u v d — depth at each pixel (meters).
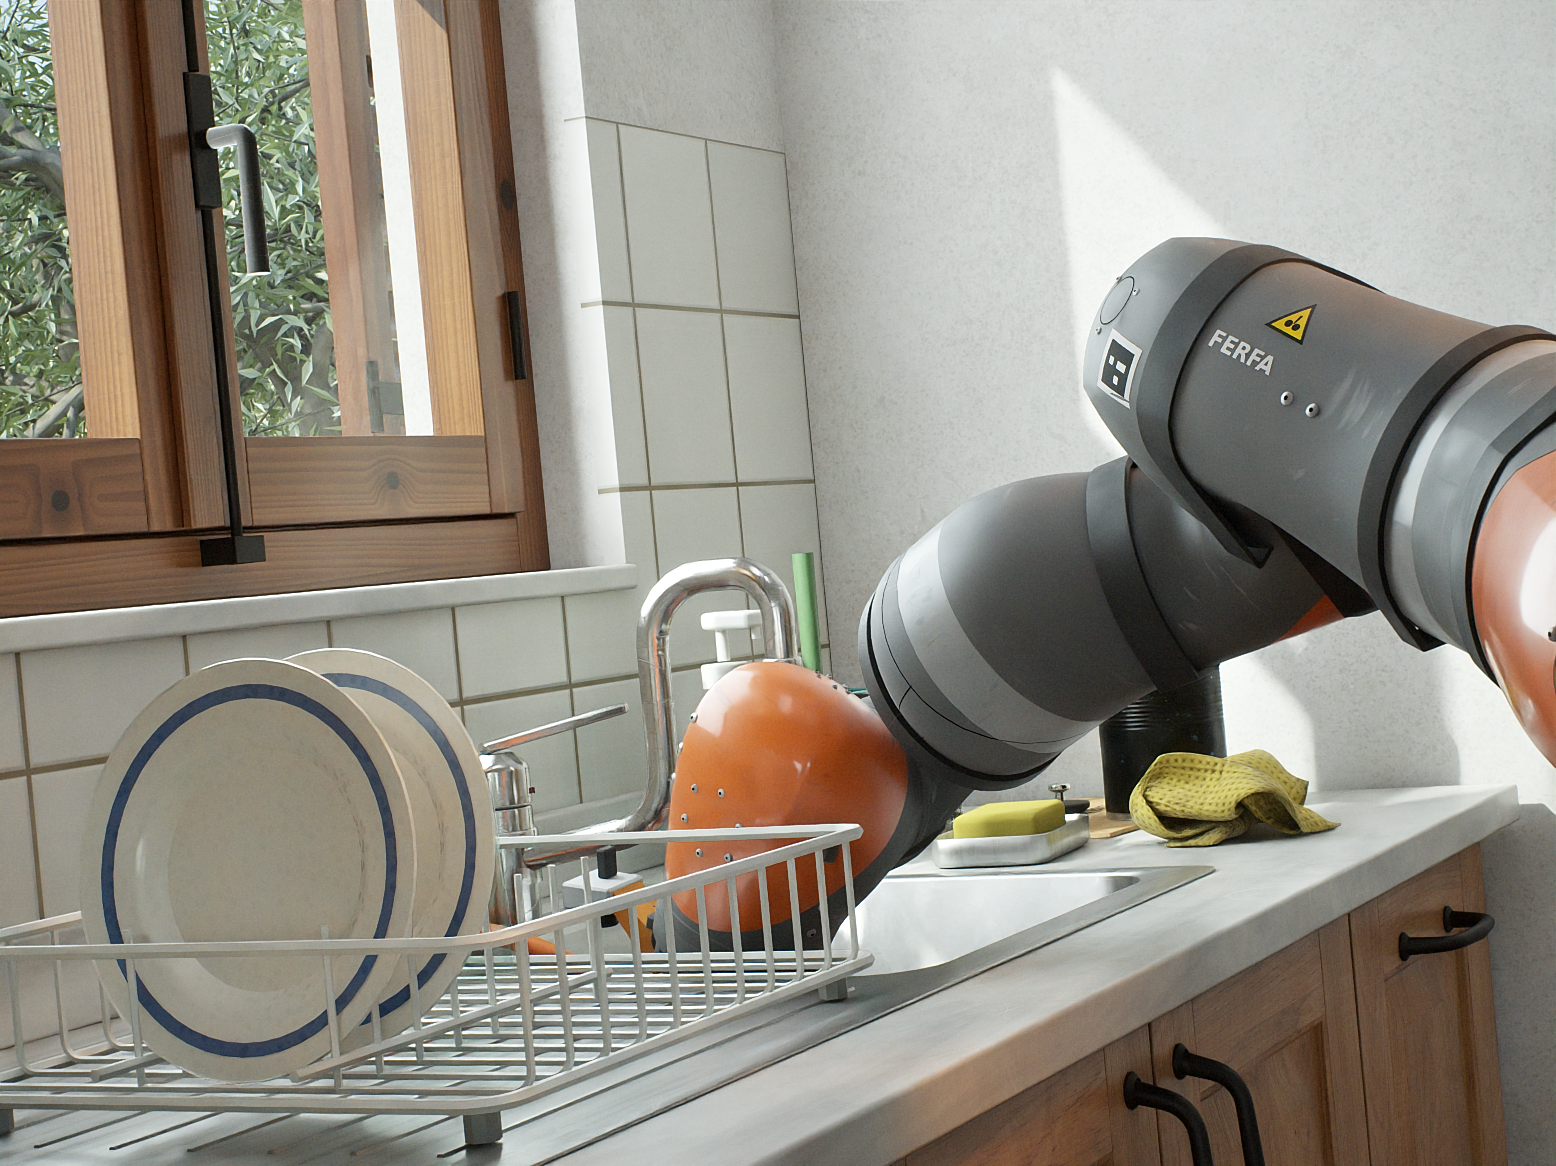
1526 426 1.078
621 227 2.288
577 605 2.185
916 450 2.515
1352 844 1.952
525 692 2.110
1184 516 1.410
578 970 1.526
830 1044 1.350
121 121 1.840
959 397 2.493
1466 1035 2.214
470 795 1.283
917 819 1.613
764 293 2.503
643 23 2.346
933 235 2.496
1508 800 2.231
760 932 1.576
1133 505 1.426
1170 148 2.390
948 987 1.490
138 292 1.842
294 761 1.272
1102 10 2.412
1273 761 2.093
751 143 2.502
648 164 2.335
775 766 1.528
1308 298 1.242
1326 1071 1.878
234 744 1.284
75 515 1.774
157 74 1.860
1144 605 1.394
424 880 1.306
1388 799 2.224
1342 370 1.207
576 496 2.272
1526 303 2.259
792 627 1.747
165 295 1.859
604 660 2.214
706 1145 1.143
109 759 1.303
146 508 1.835
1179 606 1.398
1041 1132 1.441
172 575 1.870
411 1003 1.276
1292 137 2.341
